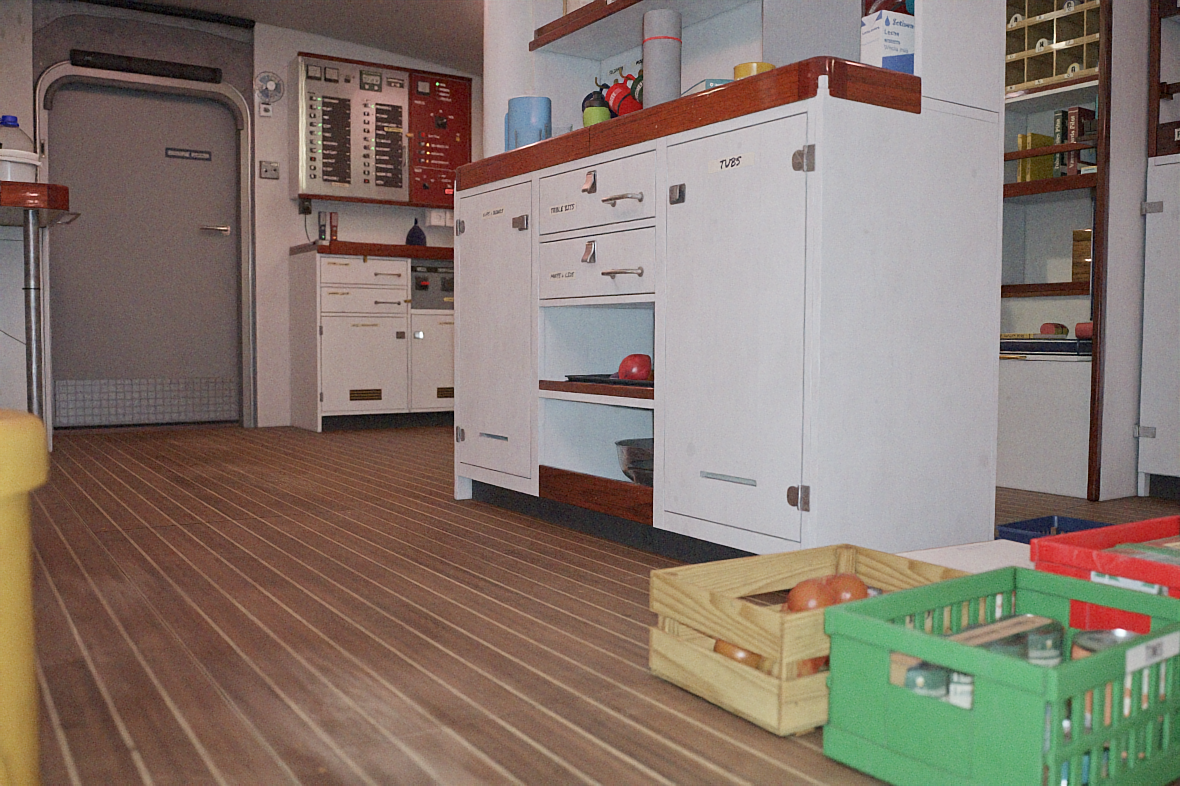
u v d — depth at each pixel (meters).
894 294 1.798
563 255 2.368
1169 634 1.004
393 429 5.056
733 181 1.868
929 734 0.995
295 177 5.069
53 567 1.994
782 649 1.154
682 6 2.555
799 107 1.722
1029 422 3.087
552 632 1.586
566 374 2.534
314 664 1.420
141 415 4.926
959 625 1.234
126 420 4.889
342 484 3.163
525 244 2.515
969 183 1.899
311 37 5.187
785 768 1.083
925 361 1.854
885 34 1.857
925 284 1.843
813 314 1.710
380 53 5.395
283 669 1.397
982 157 1.917
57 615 1.651
